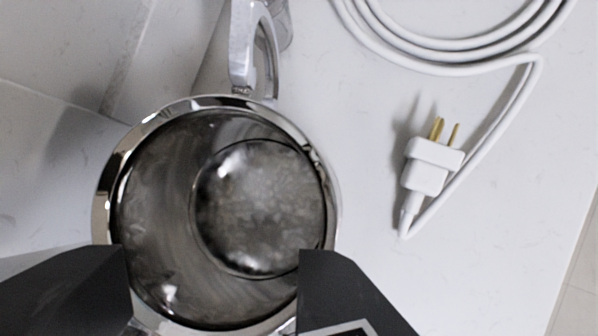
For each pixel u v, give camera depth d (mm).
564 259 217
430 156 201
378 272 226
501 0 228
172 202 175
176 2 187
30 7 121
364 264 227
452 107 227
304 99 236
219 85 241
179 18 195
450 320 221
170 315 120
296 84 237
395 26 227
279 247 221
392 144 229
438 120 203
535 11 222
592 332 1052
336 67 235
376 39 228
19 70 125
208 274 177
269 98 190
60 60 140
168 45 194
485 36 222
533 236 219
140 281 125
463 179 215
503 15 227
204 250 200
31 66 129
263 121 120
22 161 130
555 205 219
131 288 119
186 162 172
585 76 221
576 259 1066
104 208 120
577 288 1062
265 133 164
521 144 222
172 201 175
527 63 225
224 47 242
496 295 219
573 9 224
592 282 1059
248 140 199
